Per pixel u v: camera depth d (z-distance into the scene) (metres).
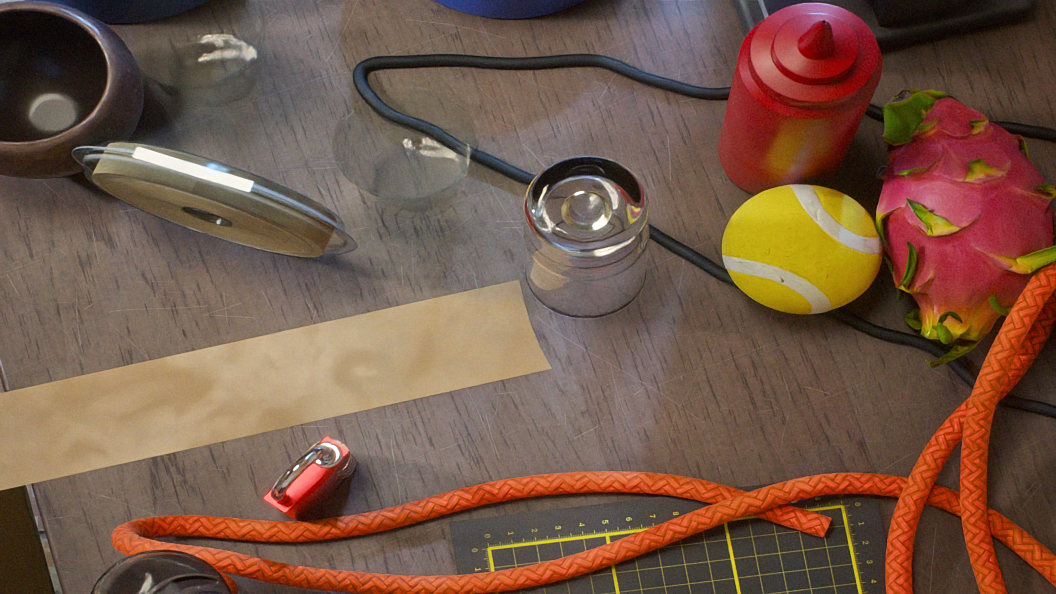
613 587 1.091
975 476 1.075
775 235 1.066
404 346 1.120
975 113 1.073
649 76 1.144
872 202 1.135
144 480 1.107
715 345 1.119
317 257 1.131
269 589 1.095
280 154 1.143
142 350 1.122
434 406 1.114
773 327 1.121
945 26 1.136
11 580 1.264
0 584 1.253
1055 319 1.111
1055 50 1.151
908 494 1.082
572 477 1.095
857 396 1.113
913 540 1.084
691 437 1.109
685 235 1.132
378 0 1.161
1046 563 1.083
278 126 1.146
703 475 1.105
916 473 1.083
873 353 1.118
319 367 1.119
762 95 0.987
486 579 1.081
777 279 1.069
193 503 1.105
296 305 1.126
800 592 1.089
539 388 1.116
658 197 1.136
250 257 1.132
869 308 1.123
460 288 1.127
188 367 1.119
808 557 1.093
